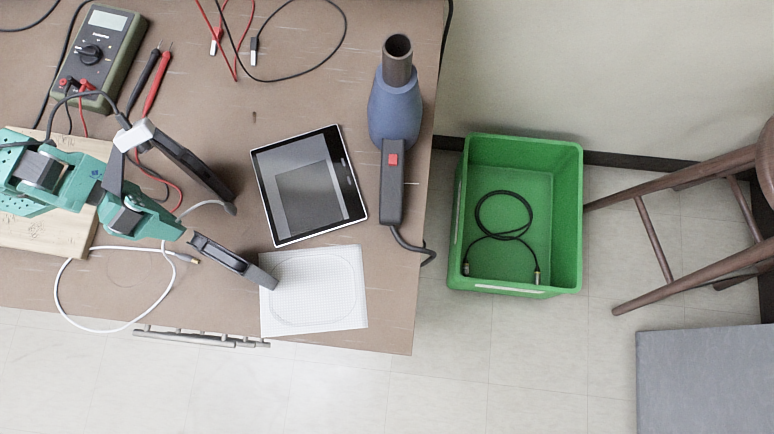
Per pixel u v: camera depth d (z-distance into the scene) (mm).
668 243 1618
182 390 1521
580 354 1532
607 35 1045
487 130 1545
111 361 1546
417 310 1574
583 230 1633
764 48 1026
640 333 1474
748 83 1150
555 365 1524
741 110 1264
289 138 751
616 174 1682
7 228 709
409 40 542
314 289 697
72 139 743
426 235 1637
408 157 747
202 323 688
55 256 716
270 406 1505
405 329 682
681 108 1289
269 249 714
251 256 711
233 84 784
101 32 771
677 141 1468
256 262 709
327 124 763
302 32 807
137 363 1544
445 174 1691
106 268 710
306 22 811
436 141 1663
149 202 545
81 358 1550
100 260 713
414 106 636
